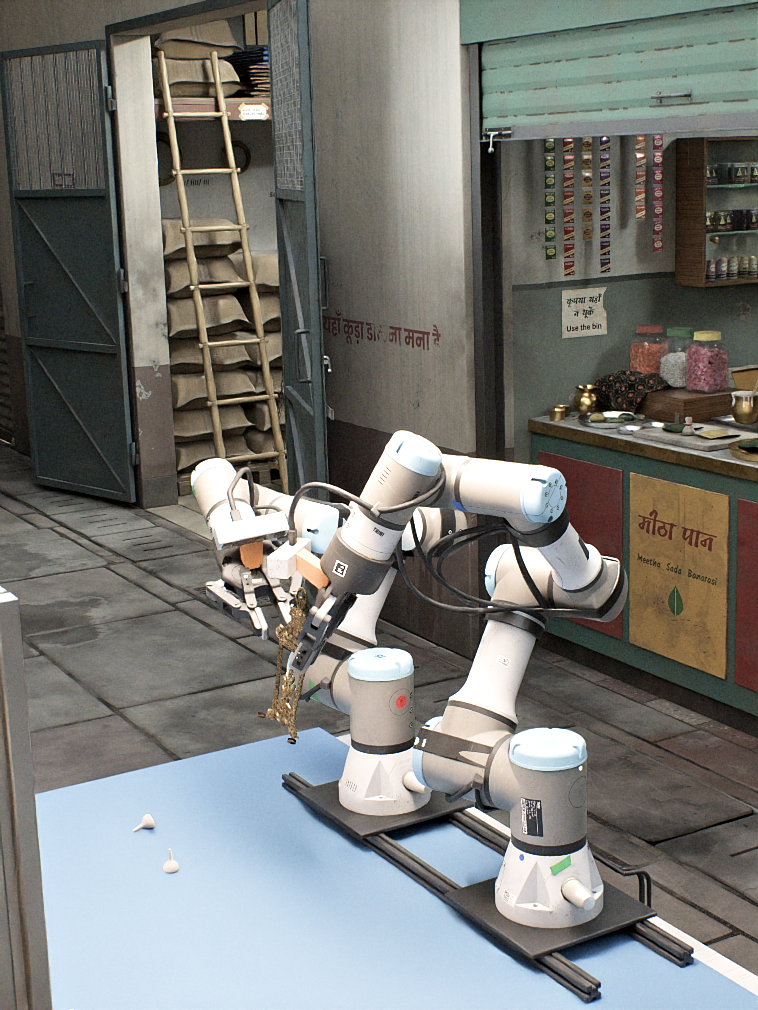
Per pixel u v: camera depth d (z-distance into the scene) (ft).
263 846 6.838
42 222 27.178
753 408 16.963
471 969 5.747
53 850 6.865
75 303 26.932
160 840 6.932
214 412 26.012
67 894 6.444
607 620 6.151
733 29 13.399
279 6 18.900
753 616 15.149
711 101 13.774
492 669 6.200
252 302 26.559
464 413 17.601
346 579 5.753
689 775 14.664
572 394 18.295
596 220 18.043
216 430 26.006
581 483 17.255
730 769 14.729
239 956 5.895
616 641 17.139
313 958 5.863
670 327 18.890
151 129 25.688
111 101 25.275
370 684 6.853
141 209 25.836
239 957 5.887
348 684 6.969
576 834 5.880
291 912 6.228
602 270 18.030
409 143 17.833
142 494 26.731
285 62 18.917
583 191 17.694
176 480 27.001
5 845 3.416
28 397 28.310
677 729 15.790
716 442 15.722
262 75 27.575
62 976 5.790
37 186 29.290
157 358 26.434
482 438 17.560
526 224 17.550
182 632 19.635
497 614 6.268
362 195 18.912
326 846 6.818
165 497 26.949
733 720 15.746
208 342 27.940
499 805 5.981
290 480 21.185
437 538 7.044
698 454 15.512
